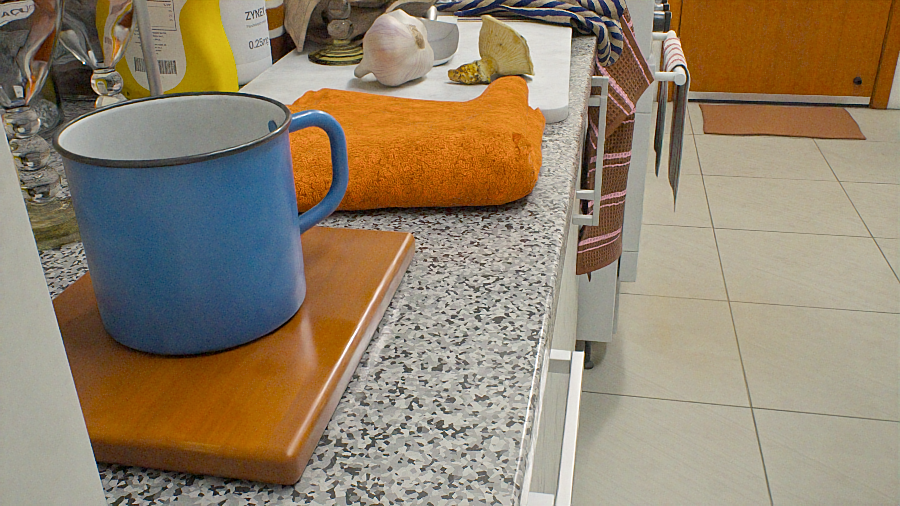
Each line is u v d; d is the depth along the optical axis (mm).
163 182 276
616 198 1385
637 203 1632
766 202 2670
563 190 484
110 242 290
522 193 455
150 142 346
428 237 430
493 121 467
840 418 1680
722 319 2033
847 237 2428
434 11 812
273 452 260
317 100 577
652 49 1613
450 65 712
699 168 2958
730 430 1654
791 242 2406
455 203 456
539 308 363
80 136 317
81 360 308
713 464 1566
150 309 299
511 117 482
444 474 269
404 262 386
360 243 393
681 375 1826
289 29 778
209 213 286
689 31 3550
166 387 292
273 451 261
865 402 1726
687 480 1529
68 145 308
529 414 297
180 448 265
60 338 189
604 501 1485
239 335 311
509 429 289
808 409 1708
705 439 1631
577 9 868
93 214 288
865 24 3407
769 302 2101
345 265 373
